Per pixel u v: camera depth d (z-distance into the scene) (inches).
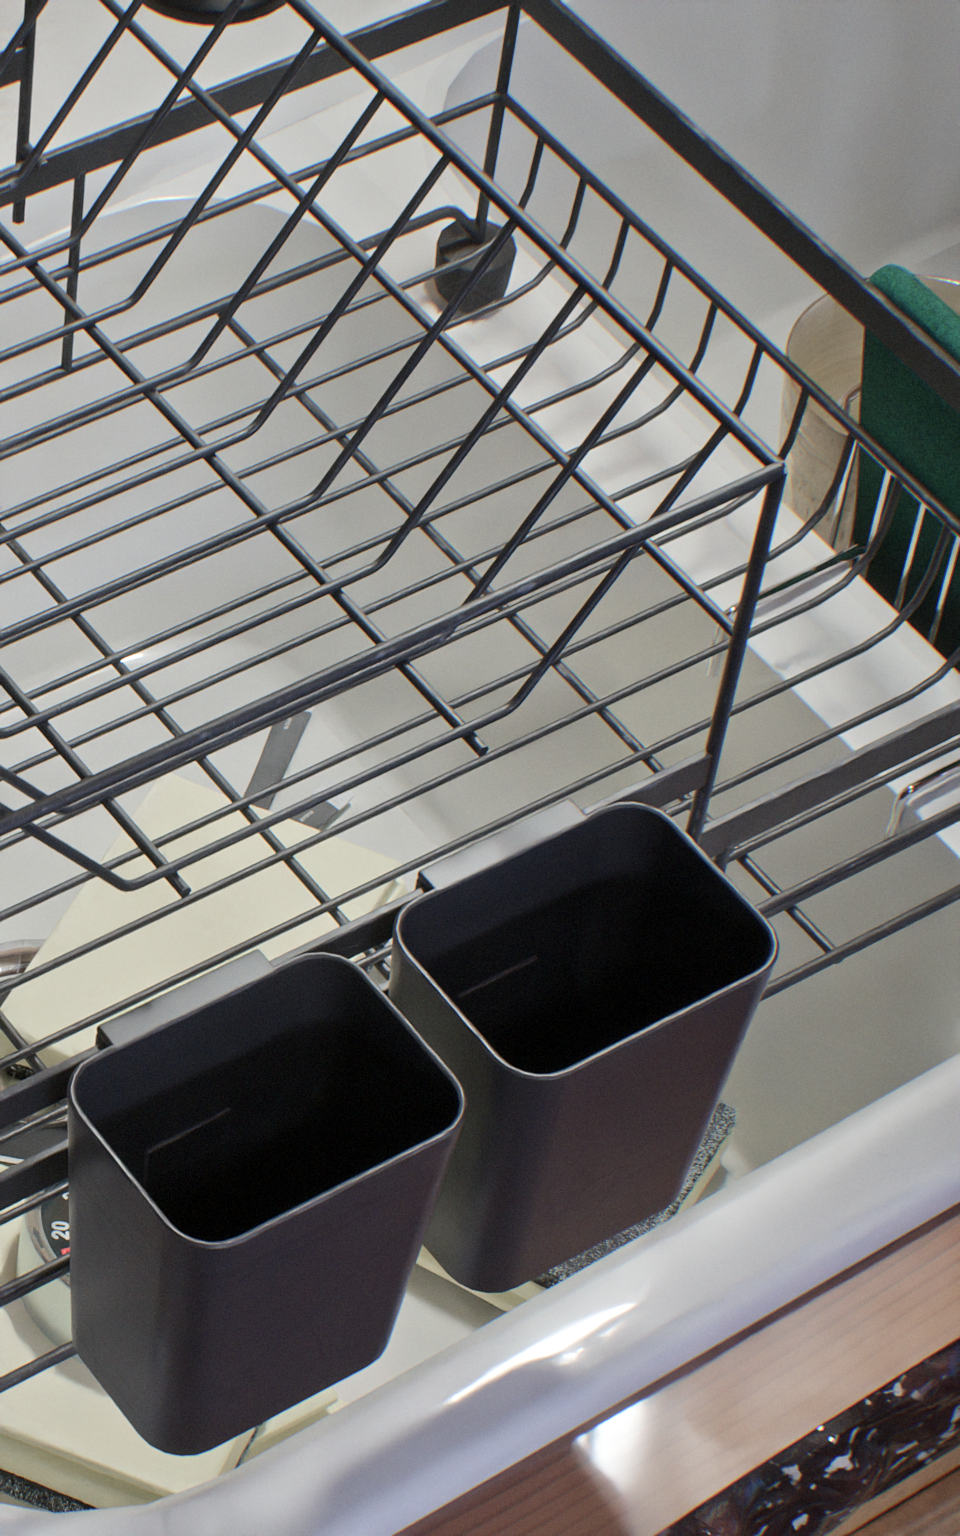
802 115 62.97
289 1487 43.87
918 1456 46.88
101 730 48.21
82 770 40.17
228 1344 39.40
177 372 43.38
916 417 50.50
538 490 54.42
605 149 61.01
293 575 49.80
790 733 51.81
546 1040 43.36
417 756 40.36
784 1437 44.73
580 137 60.56
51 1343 50.61
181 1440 40.59
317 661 60.88
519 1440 44.36
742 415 64.42
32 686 61.26
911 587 52.80
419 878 40.71
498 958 41.87
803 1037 54.13
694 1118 41.65
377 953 46.38
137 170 56.19
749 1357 45.31
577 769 56.20
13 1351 50.48
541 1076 39.29
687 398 64.64
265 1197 42.27
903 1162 46.18
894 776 48.29
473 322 55.05
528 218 41.13
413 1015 40.45
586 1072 39.52
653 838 41.49
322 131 57.18
